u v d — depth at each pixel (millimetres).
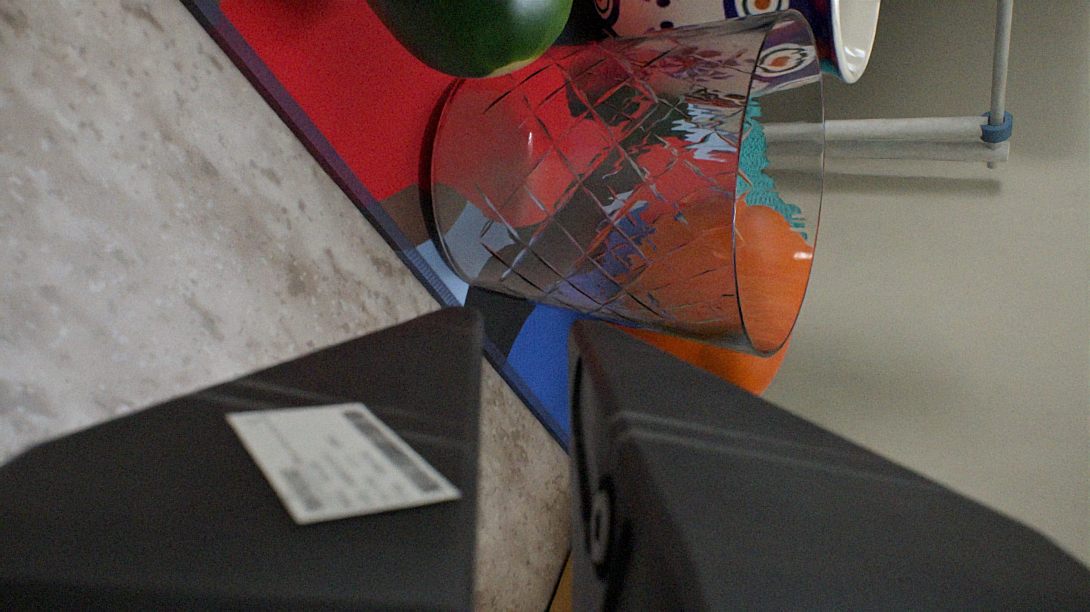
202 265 174
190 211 170
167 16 162
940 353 478
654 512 50
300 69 187
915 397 467
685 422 66
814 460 61
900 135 522
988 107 578
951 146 523
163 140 164
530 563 314
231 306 182
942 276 509
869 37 303
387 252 225
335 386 64
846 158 594
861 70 290
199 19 167
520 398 294
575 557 76
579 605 71
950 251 518
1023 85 580
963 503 56
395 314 231
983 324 480
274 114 187
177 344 171
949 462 439
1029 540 52
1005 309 481
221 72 174
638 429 63
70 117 147
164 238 166
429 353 76
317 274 203
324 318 207
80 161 150
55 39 144
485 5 153
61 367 150
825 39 256
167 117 164
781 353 305
